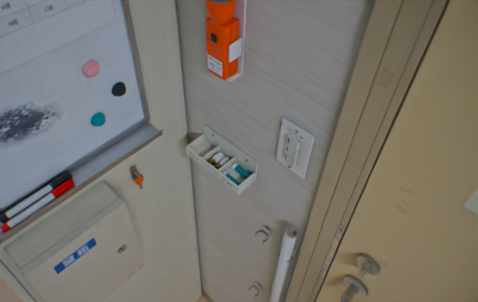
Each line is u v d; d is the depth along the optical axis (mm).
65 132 744
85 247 859
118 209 872
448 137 525
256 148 877
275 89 728
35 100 664
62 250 810
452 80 481
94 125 779
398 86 534
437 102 509
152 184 1068
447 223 603
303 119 719
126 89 796
